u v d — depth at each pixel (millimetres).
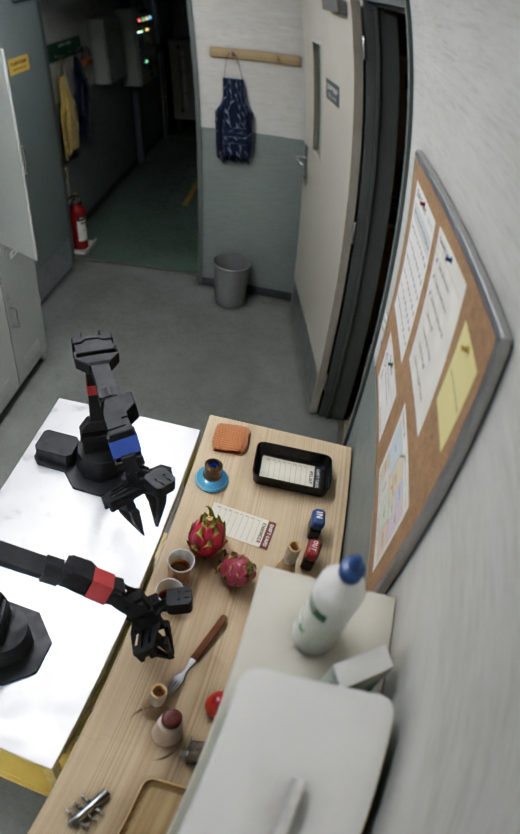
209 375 2972
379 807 385
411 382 783
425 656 460
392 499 769
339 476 1329
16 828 1539
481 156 462
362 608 650
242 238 3255
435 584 506
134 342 3282
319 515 1179
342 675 524
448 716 337
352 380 2388
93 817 872
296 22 2157
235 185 3042
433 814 263
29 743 1091
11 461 2764
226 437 1483
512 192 373
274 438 1468
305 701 488
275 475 1369
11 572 1426
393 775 396
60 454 1619
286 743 461
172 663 1081
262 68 2457
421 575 568
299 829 387
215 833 411
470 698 309
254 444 1467
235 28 2365
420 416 693
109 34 3920
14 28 2655
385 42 1333
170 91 6262
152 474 1012
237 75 2562
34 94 3011
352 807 383
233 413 2739
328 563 1160
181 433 1670
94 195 4645
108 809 879
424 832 258
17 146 1895
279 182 2880
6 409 3040
